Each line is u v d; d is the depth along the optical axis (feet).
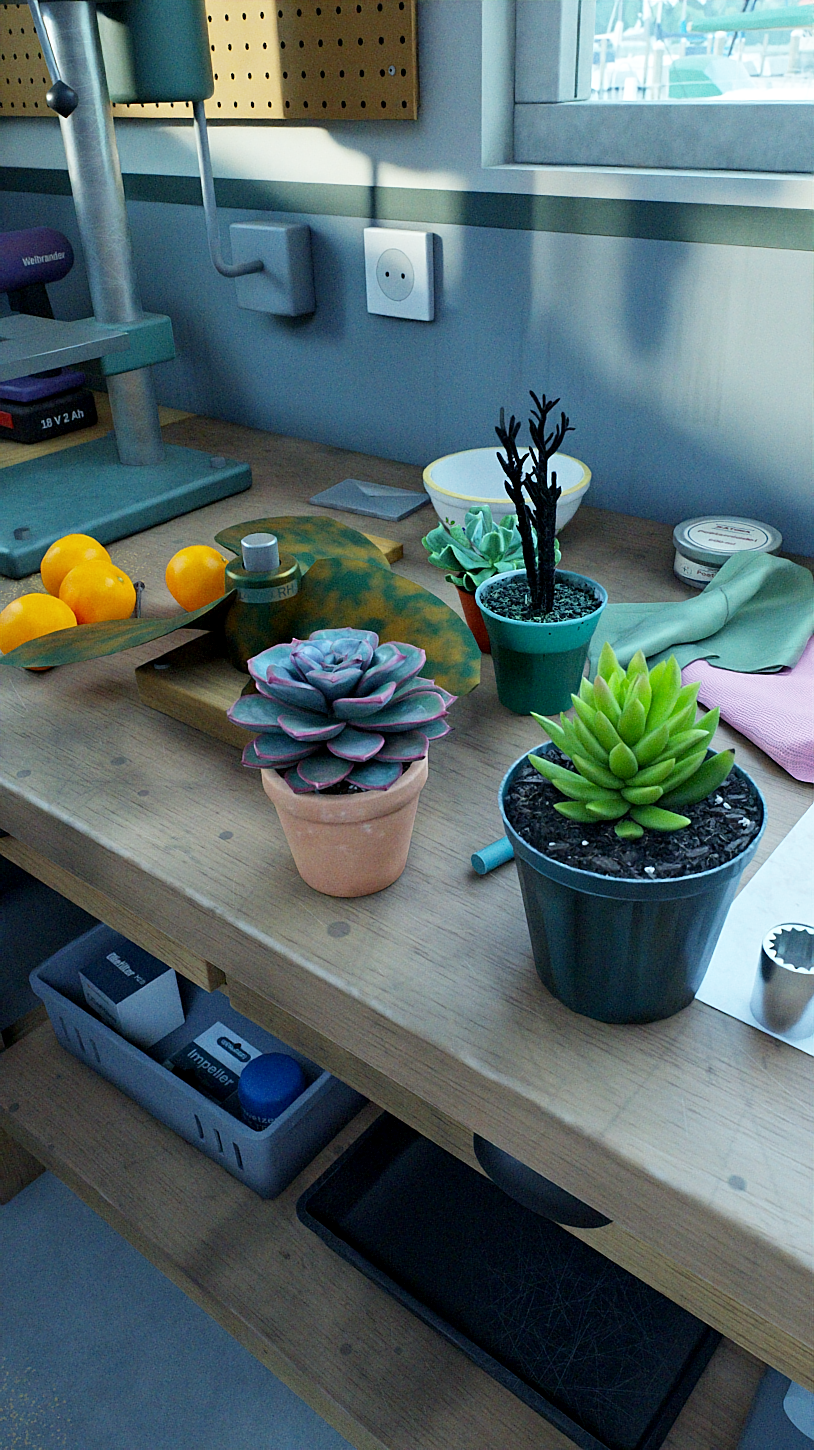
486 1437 3.153
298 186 3.780
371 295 3.741
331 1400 3.263
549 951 1.656
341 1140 4.030
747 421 3.124
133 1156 3.999
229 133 3.879
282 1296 3.530
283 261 3.806
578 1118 1.534
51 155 4.534
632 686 1.499
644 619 2.725
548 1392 3.244
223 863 2.045
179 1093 3.790
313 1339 3.409
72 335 3.292
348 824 1.815
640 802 1.511
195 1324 4.273
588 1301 3.475
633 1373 3.283
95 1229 4.634
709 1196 1.425
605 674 1.551
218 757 2.355
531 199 3.248
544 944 1.661
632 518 3.468
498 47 3.200
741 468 3.197
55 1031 4.393
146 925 2.591
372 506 3.576
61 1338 4.242
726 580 2.880
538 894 1.592
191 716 2.438
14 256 4.039
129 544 3.410
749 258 2.924
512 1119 1.618
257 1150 3.617
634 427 3.361
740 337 3.031
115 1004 4.194
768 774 2.238
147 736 2.437
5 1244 4.587
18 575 3.181
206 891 1.977
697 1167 1.462
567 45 3.190
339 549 2.788
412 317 3.672
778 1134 1.502
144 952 4.429
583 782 1.572
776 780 2.219
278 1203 3.817
